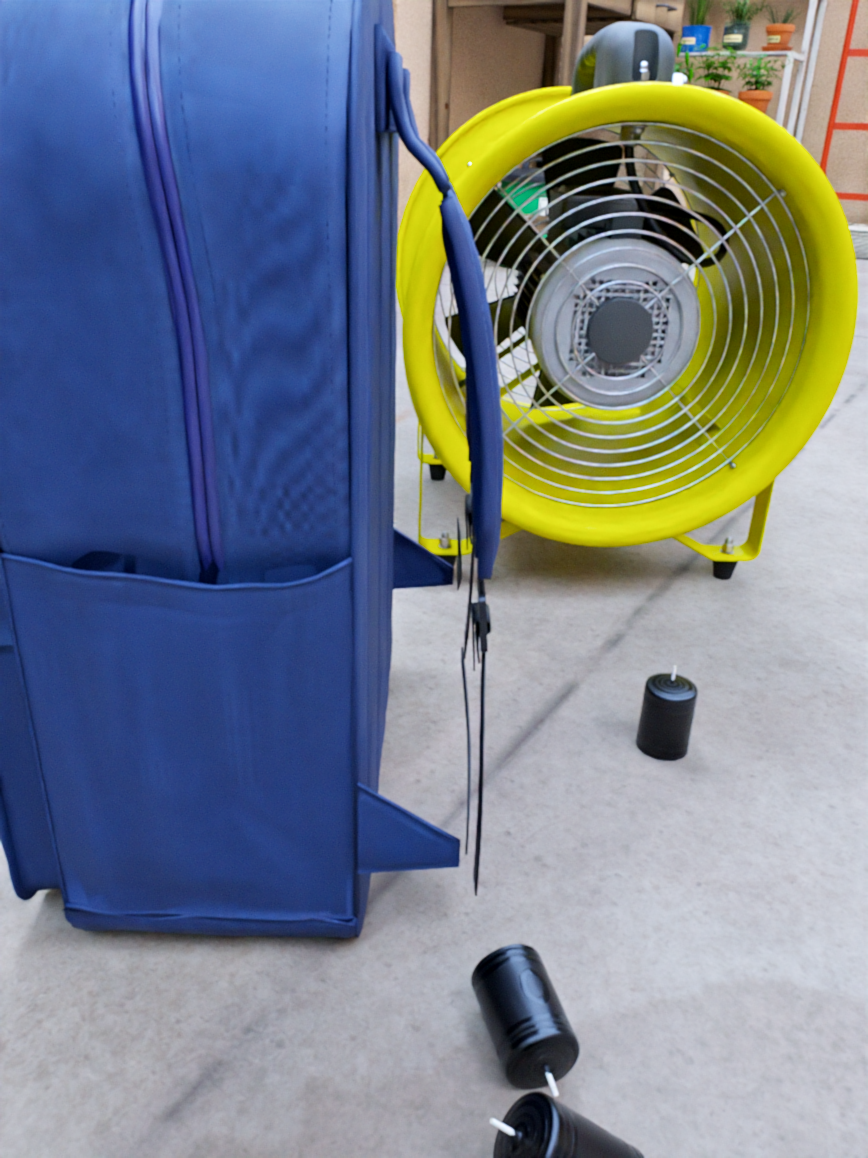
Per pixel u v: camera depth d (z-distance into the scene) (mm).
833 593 858
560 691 691
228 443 339
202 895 433
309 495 346
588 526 787
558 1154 324
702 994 450
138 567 367
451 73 2774
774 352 813
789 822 566
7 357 327
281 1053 414
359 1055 414
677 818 566
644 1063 415
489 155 654
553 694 687
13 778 435
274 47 297
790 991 453
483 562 424
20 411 336
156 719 389
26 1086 396
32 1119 383
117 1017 428
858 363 1776
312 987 446
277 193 300
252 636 369
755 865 531
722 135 664
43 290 319
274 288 313
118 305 319
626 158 729
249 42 299
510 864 526
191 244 309
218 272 313
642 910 497
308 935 457
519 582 858
